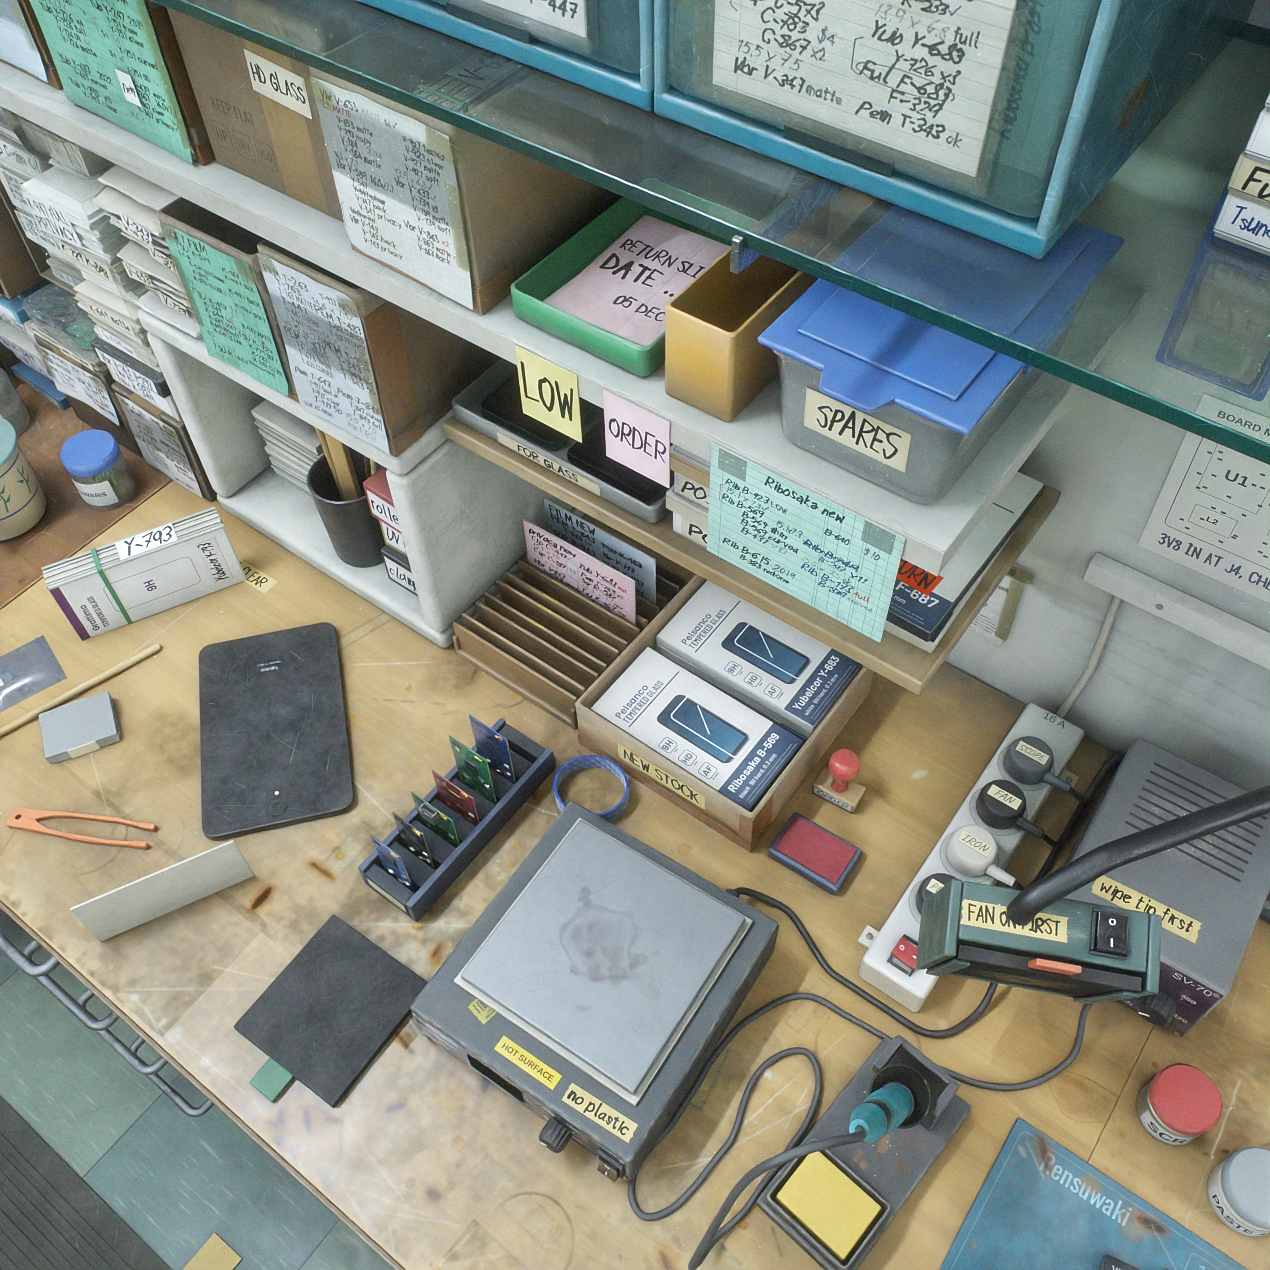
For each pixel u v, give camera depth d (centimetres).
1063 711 101.7
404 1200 82.0
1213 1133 83.7
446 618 107.3
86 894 96.2
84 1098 160.6
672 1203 81.3
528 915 87.0
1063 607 95.1
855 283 47.4
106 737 103.8
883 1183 80.7
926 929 76.0
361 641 111.1
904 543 60.4
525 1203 81.8
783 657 103.3
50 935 94.2
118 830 99.7
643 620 106.3
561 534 110.0
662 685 101.7
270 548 118.3
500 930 86.3
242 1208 152.0
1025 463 87.7
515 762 99.9
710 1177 82.6
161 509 121.8
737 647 104.0
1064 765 98.1
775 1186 79.3
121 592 109.7
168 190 91.2
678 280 71.4
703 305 64.9
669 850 97.6
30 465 118.6
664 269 72.1
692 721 99.5
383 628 112.0
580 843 90.4
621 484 85.0
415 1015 84.4
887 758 102.5
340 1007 89.4
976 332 45.4
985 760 102.2
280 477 120.8
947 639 77.6
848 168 50.0
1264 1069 86.3
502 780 98.9
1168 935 82.6
